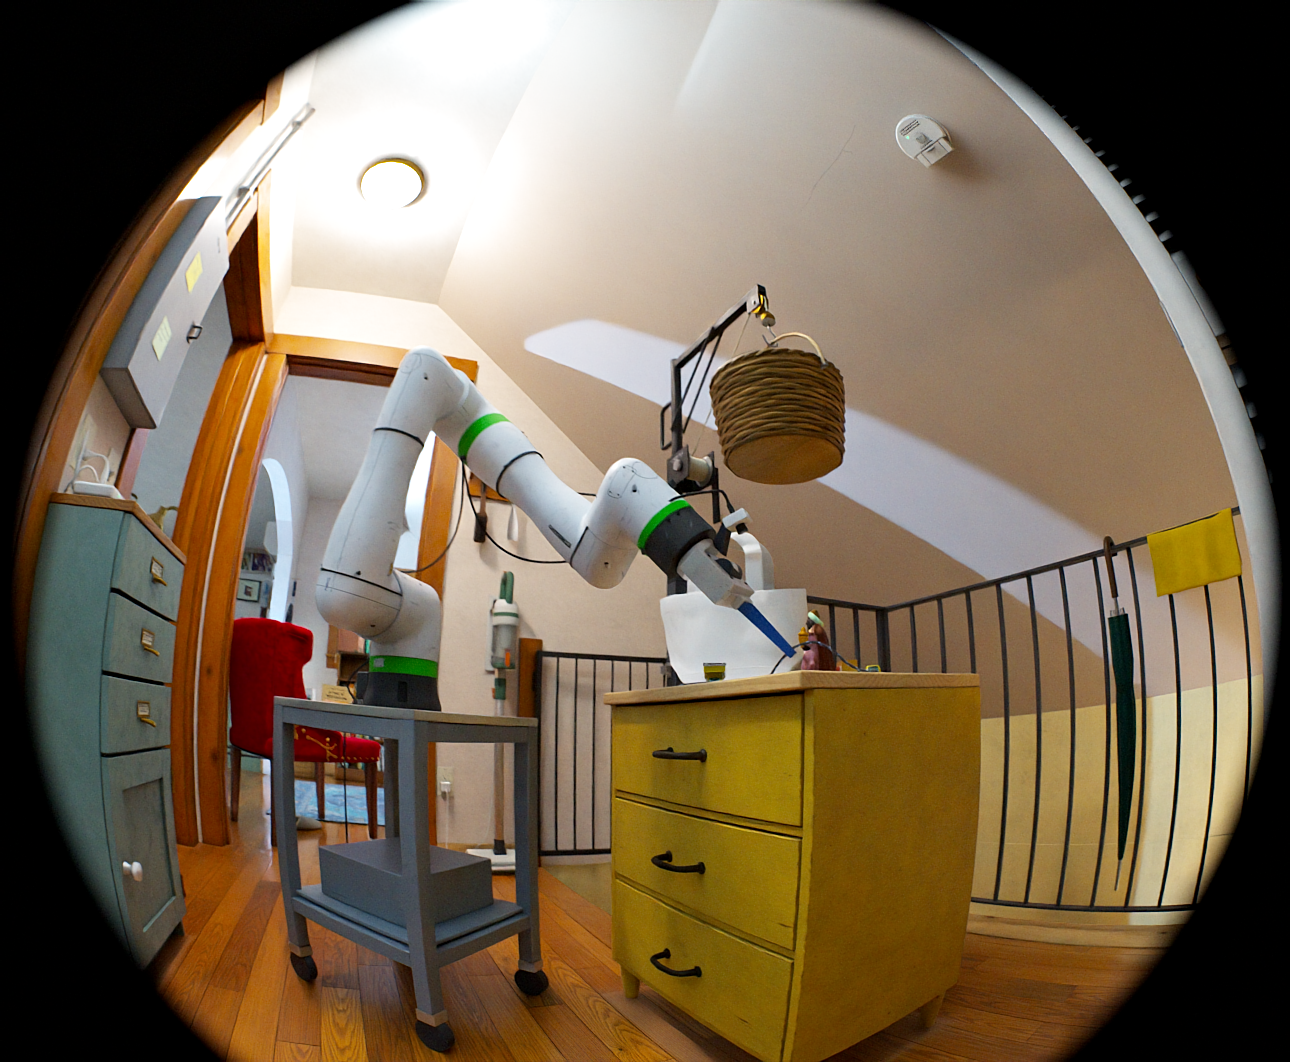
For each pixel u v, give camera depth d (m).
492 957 1.140
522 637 2.270
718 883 0.753
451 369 0.970
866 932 0.630
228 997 0.600
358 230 1.804
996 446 1.359
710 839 0.788
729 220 1.355
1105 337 0.915
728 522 0.848
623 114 1.216
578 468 2.567
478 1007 0.863
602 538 0.931
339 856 0.865
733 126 1.104
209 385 2.669
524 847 1.024
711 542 0.863
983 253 0.998
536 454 1.061
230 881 1.217
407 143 1.409
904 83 0.762
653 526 0.858
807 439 0.933
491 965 1.090
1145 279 0.726
